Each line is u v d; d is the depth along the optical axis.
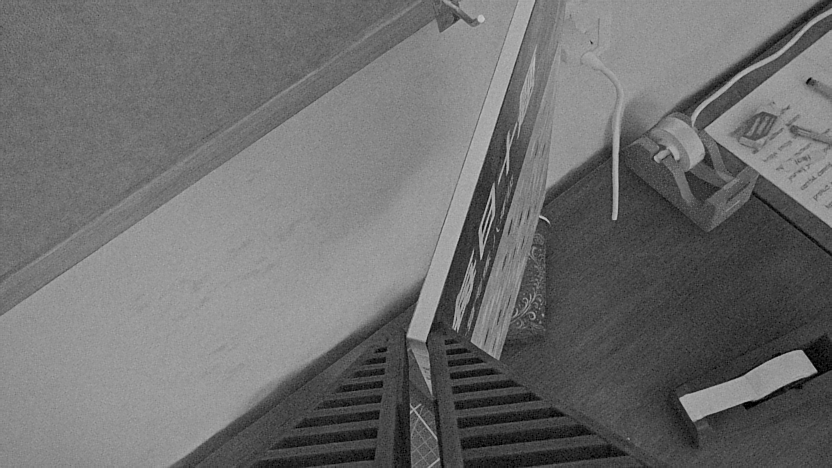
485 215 0.230
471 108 0.574
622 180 0.729
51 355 0.488
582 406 0.632
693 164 0.668
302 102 0.434
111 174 0.396
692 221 0.692
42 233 0.396
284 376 0.707
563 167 0.745
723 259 0.668
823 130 0.739
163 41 0.357
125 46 0.347
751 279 0.654
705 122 0.775
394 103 0.514
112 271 0.466
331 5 0.403
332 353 0.733
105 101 0.362
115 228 0.417
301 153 0.493
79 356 0.506
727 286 0.655
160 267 0.490
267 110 0.422
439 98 0.540
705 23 0.706
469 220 0.202
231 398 0.675
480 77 0.552
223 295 0.555
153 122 0.388
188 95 0.389
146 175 0.411
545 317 0.649
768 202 0.717
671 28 0.673
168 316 0.533
